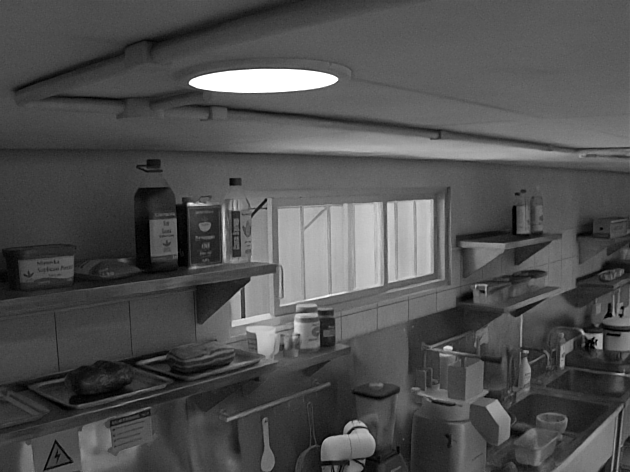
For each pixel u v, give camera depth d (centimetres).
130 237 197.3
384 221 298.3
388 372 298.3
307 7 43.4
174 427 210.6
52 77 70.1
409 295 309.6
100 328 190.5
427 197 329.9
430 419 273.6
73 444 183.2
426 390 284.3
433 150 236.2
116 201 193.0
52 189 177.4
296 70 69.3
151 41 55.7
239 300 390.4
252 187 233.3
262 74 71.2
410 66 71.3
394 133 138.1
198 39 51.1
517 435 327.0
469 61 68.0
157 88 82.3
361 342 282.1
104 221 190.3
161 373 188.0
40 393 163.5
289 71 69.8
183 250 191.0
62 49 56.7
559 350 441.8
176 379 184.1
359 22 51.7
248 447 235.6
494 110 112.4
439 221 336.7
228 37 49.1
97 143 165.1
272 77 73.4
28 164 171.6
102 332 191.1
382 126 134.2
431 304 324.7
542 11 47.0
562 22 50.0
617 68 69.0
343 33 55.5
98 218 188.8
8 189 167.7
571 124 135.3
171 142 172.7
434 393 279.5
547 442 303.3
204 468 220.5
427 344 322.0
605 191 530.9
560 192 450.0
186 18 49.0
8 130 121.5
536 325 426.7
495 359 260.8
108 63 60.2
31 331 174.2
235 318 388.7
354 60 67.8
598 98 93.9
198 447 218.3
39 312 175.5
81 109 85.1
